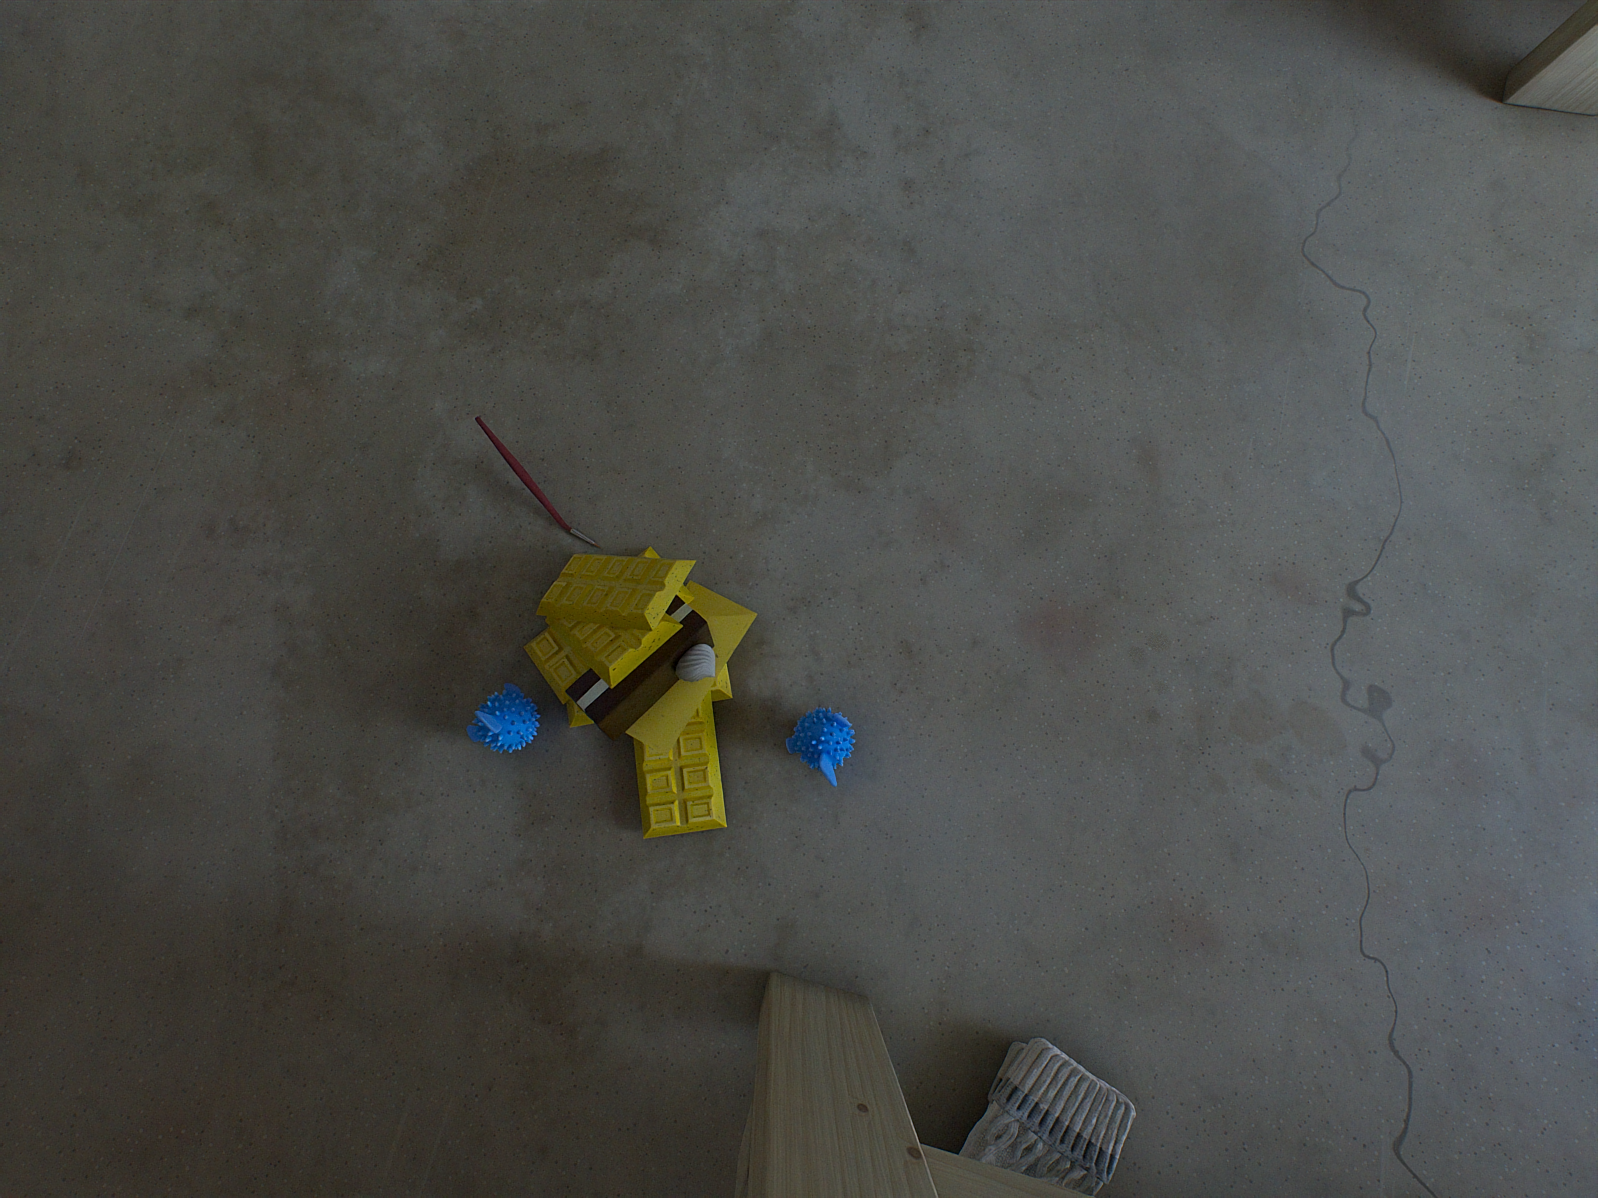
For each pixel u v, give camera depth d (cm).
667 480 68.4
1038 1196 44.3
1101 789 63.7
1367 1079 59.8
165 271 71.7
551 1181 57.7
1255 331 71.9
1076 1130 55.5
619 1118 58.6
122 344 70.3
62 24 76.3
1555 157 75.5
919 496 68.4
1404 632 66.5
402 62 76.4
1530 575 67.6
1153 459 69.4
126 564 66.4
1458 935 61.9
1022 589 66.9
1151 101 76.6
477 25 77.4
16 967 60.3
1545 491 69.1
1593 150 75.7
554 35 77.3
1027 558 67.4
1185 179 75.0
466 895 61.5
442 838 62.3
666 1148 58.2
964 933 61.4
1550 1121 59.5
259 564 66.6
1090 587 67.0
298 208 73.2
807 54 77.3
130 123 74.6
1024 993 60.6
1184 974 61.0
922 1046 59.7
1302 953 61.4
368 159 74.3
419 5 77.7
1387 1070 59.9
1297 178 75.1
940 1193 41.7
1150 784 63.8
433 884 61.7
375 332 70.9
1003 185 74.7
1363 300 72.6
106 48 76.0
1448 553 68.0
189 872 61.7
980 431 69.7
